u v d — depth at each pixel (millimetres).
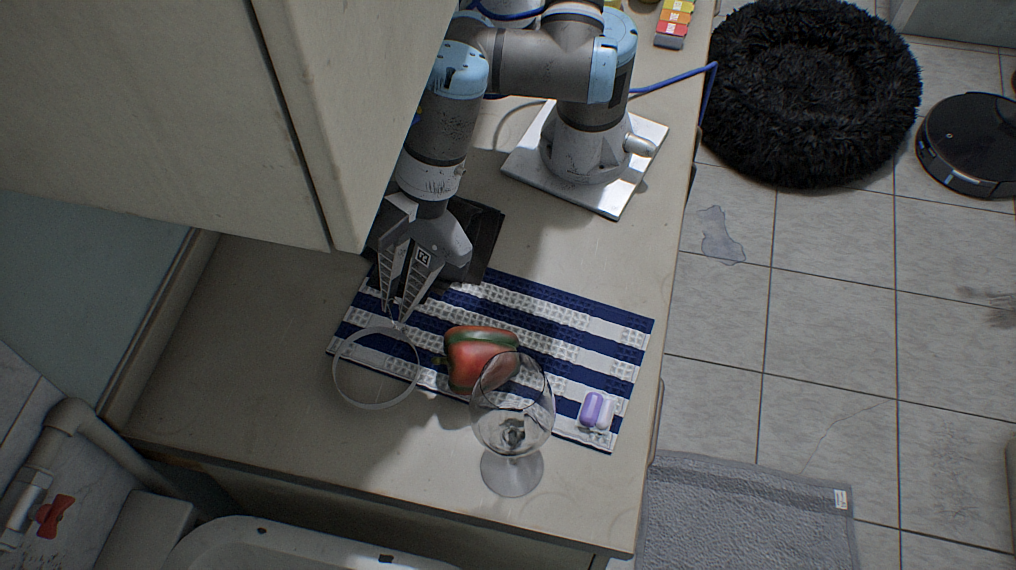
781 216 2141
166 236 958
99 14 338
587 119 1002
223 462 918
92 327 853
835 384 1892
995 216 2130
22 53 372
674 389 1891
